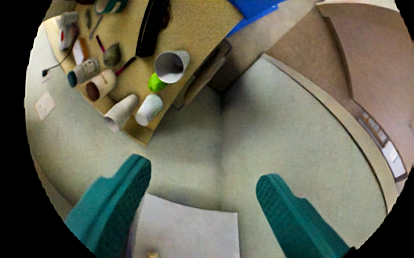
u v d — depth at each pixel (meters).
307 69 1.264
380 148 0.895
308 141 0.376
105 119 0.287
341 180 0.190
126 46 0.311
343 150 0.240
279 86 0.709
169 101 0.436
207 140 0.780
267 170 0.446
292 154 0.402
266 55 1.089
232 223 0.301
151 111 0.372
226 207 0.453
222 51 1.183
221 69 1.288
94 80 0.264
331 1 0.567
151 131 0.507
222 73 1.313
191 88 0.532
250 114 0.790
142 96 0.422
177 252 0.127
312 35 1.028
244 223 0.330
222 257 0.161
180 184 0.443
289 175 0.355
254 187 0.434
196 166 0.577
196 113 0.896
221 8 0.275
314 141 0.355
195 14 0.282
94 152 0.248
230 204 0.452
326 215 0.152
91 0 0.141
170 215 0.217
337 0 0.503
